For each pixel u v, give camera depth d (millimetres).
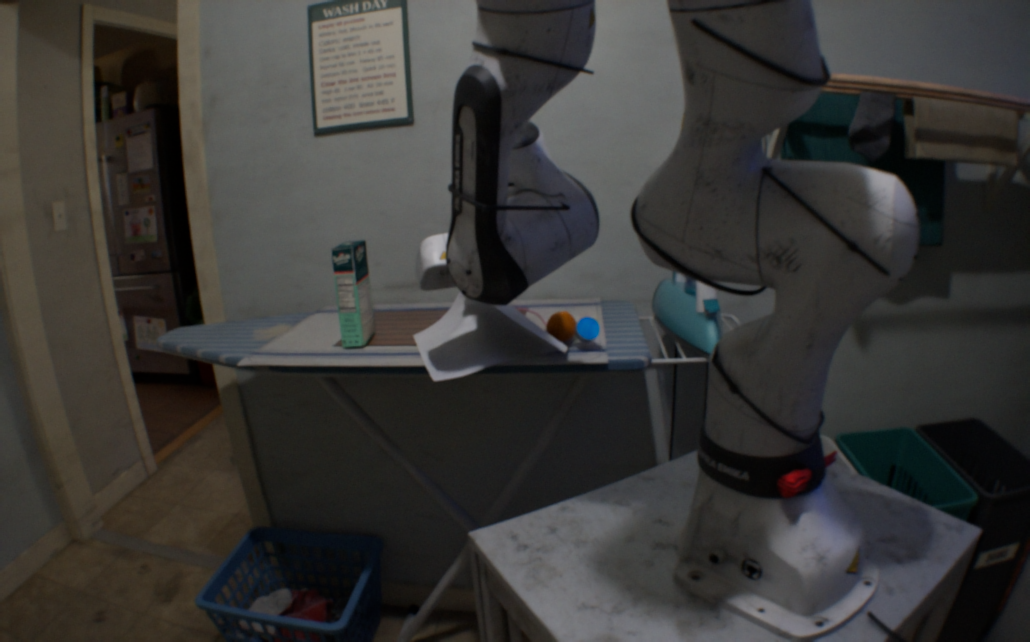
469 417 1372
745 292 489
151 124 2972
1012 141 866
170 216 3194
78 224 1925
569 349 935
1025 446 1014
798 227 404
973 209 1078
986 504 862
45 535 1608
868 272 383
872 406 1233
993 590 911
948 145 897
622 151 1176
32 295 1615
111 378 2108
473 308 1015
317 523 1521
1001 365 1153
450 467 1414
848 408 1243
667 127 1151
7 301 1504
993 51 968
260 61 1222
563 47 482
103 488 1981
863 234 374
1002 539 874
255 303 1374
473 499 1429
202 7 1202
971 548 464
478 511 1437
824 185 395
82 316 1952
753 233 429
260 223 1321
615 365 882
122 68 3694
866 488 606
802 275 412
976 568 899
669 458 1285
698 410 1294
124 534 1824
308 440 1452
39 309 1656
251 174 1293
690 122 421
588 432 1342
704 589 483
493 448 1384
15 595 1364
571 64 500
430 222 1267
